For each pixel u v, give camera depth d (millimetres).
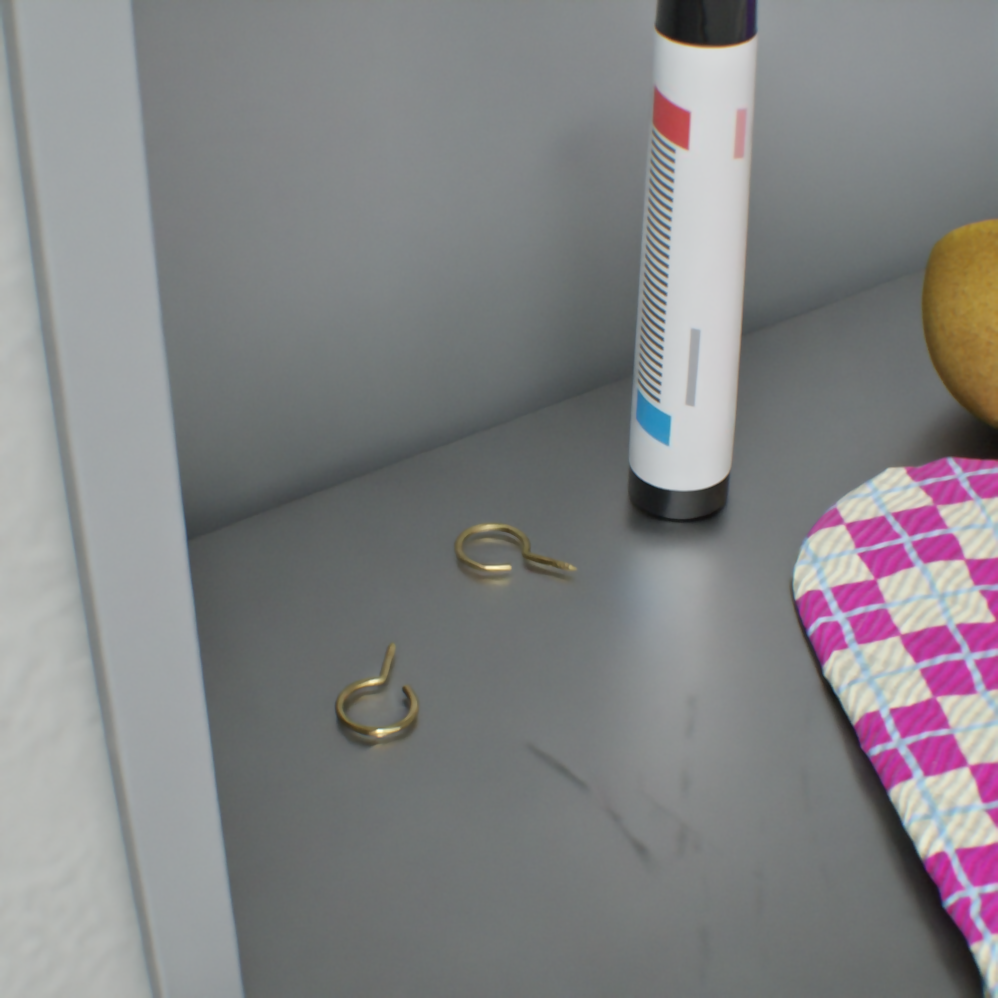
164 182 350
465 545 382
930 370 432
